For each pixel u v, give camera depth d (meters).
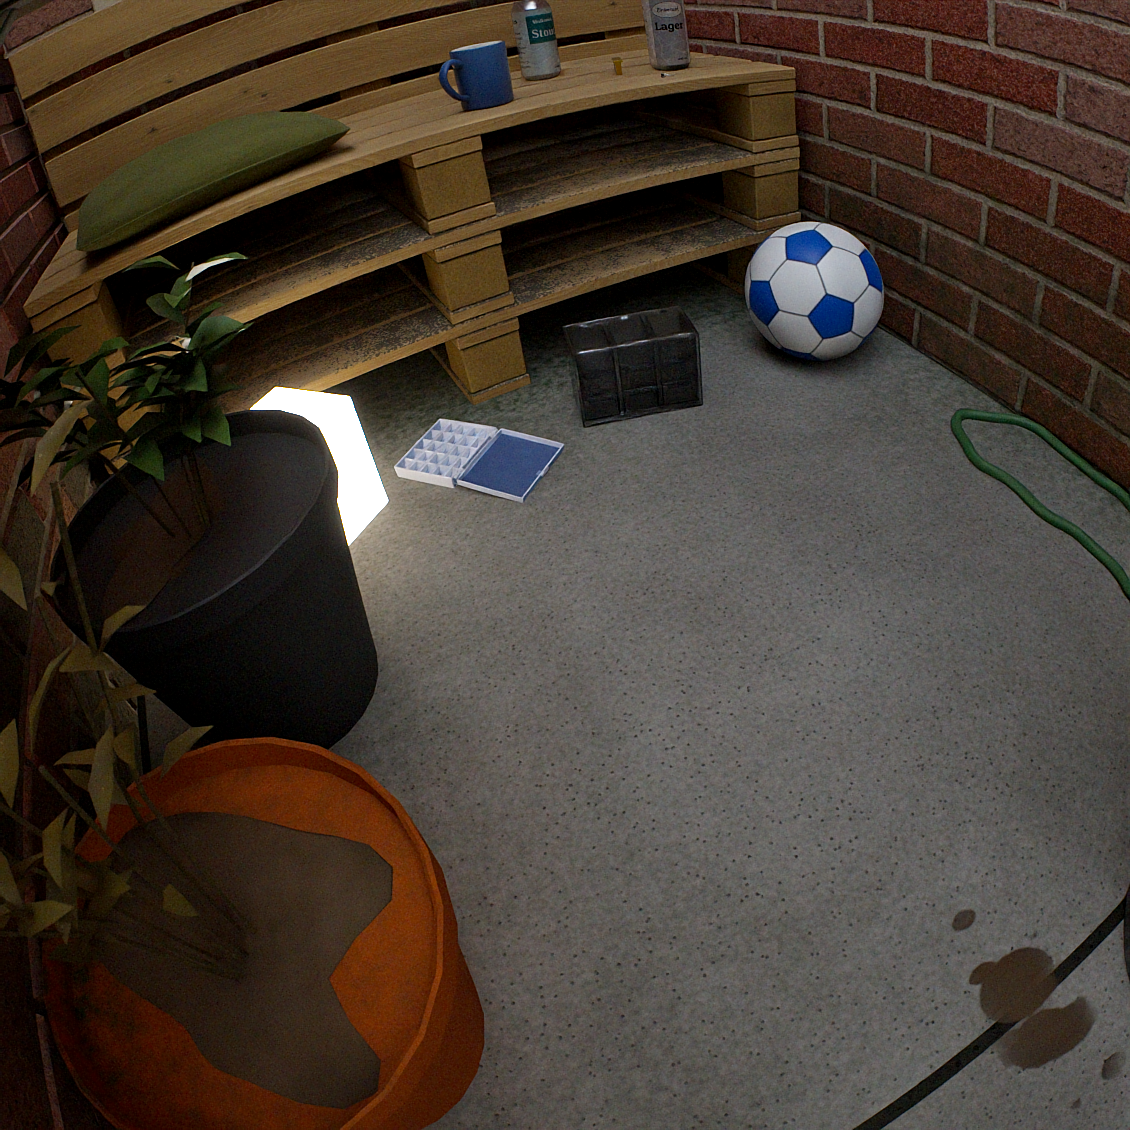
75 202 1.035
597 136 1.265
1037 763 0.607
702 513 0.915
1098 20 0.521
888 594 0.782
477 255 1.012
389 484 1.051
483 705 0.764
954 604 0.757
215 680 0.600
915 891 0.553
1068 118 0.646
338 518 0.677
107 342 0.457
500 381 1.159
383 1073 0.328
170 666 0.571
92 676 0.717
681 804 0.654
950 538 0.824
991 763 0.619
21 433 0.518
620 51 1.282
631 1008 0.529
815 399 1.051
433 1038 0.329
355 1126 0.287
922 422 0.983
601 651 0.791
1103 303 0.741
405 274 1.251
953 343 1.041
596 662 0.782
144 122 0.998
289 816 0.450
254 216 1.207
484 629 0.836
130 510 0.693
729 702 0.722
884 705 0.688
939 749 0.642
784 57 1.041
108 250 0.818
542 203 1.001
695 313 1.279
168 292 1.048
